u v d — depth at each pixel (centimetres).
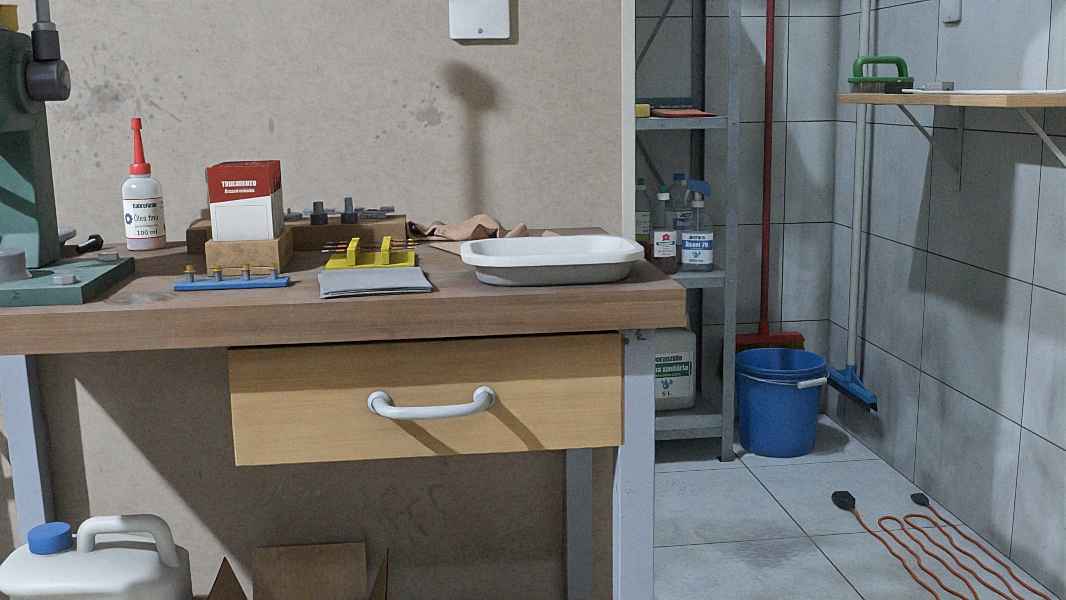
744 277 309.9
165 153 128.2
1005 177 215.5
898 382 269.5
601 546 144.8
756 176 304.4
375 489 139.6
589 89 132.5
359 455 94.9
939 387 247.6
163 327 87.7
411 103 130.3
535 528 143.2
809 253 310.8
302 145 129.8
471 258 93.4
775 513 246.6
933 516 242.4
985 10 220.0
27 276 94.5
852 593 206.3
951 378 241.6
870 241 283.3
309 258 113.3
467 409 90.9
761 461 281.4
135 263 112.2
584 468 137.0
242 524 138.5
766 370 277.7
